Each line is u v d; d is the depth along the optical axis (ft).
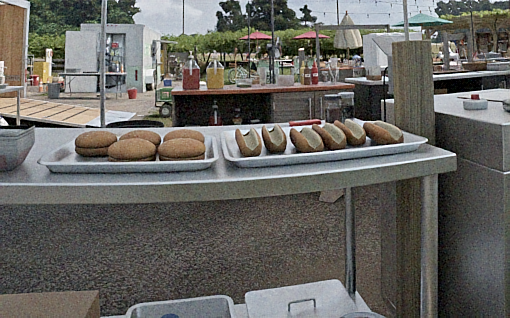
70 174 2.208
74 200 2.026
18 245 6.411
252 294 3.660
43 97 34.036
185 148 2.466
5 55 24.326
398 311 3.351
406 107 3.467
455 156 2.585
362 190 9.959
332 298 3.556
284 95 10.262
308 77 11.160
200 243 7.003
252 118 11.153
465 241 3.011
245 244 6.995
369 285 5.432
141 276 5.696
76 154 2.688
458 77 11.339
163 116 23.729
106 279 5.534
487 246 2.744
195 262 6.248
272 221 8.115
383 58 23.784
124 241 6.922
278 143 2.946
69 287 5.236
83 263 5.972
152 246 6.786
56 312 2.662
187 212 8.589
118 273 5.740
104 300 4.979
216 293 5.306
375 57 21.738
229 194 2.228
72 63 39.750
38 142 3.036
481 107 3.474
